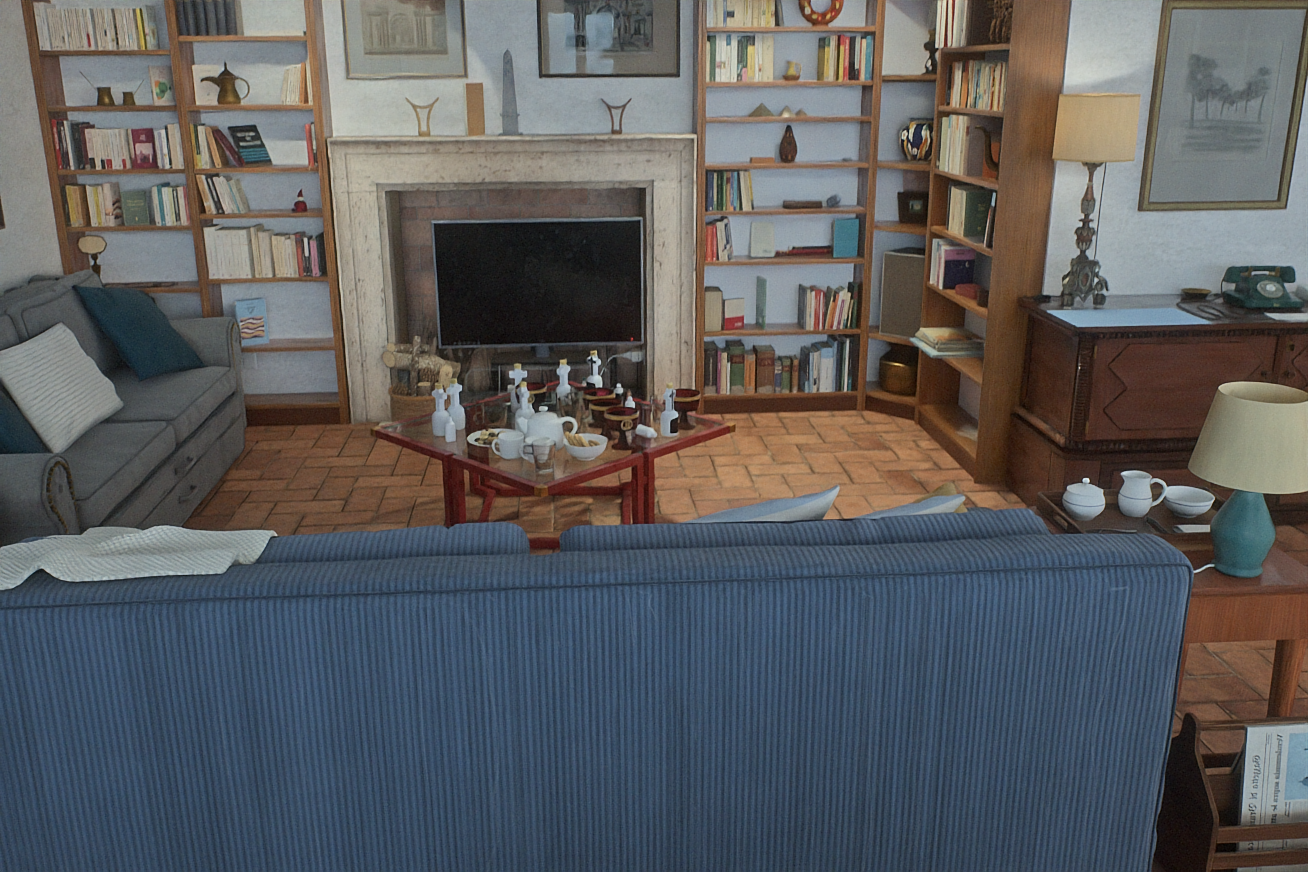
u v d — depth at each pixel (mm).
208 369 4885
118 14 4973
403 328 5832
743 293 5726
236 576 1945
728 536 2169
